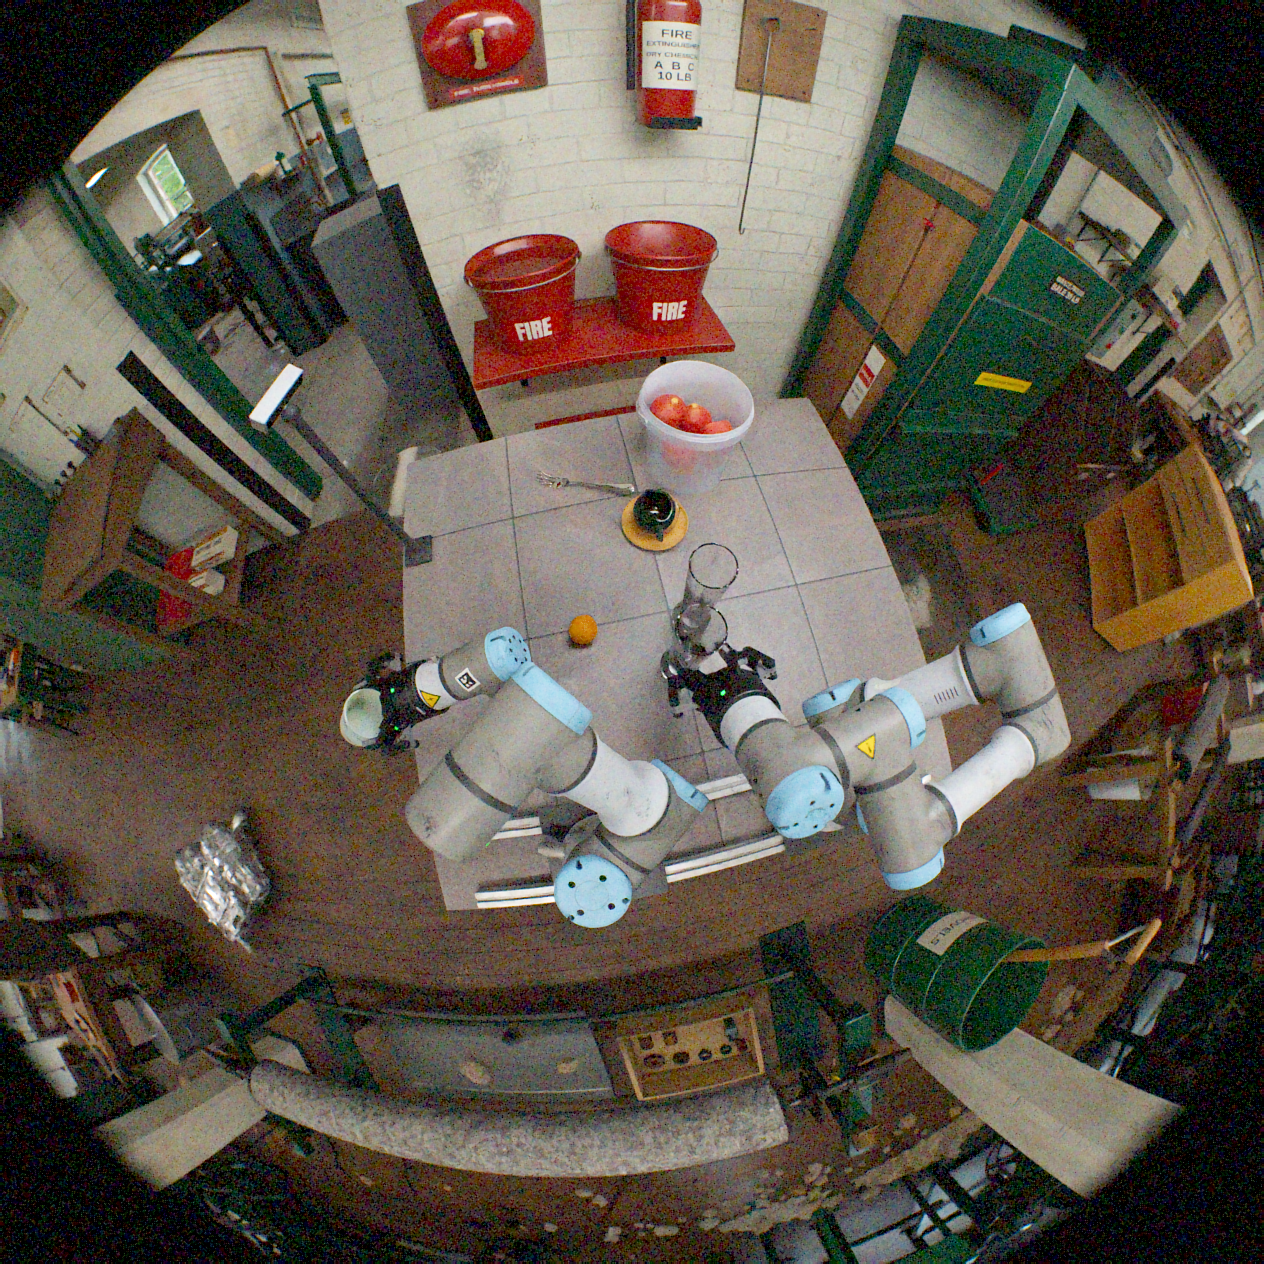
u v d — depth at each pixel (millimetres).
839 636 742
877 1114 771
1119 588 1489
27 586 448
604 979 1123
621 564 786
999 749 296
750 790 664
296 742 1362
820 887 1210
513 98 398
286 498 1473
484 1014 1021
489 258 772
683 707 472
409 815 281
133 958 557
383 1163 611
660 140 562
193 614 1217
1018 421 956
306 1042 895
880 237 696
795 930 1152
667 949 1160
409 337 1410
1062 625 1483
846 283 922
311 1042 901
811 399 1374
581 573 782
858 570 782
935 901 1066
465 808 280
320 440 448
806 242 875
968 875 1168
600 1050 1006
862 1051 540
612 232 762
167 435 810
